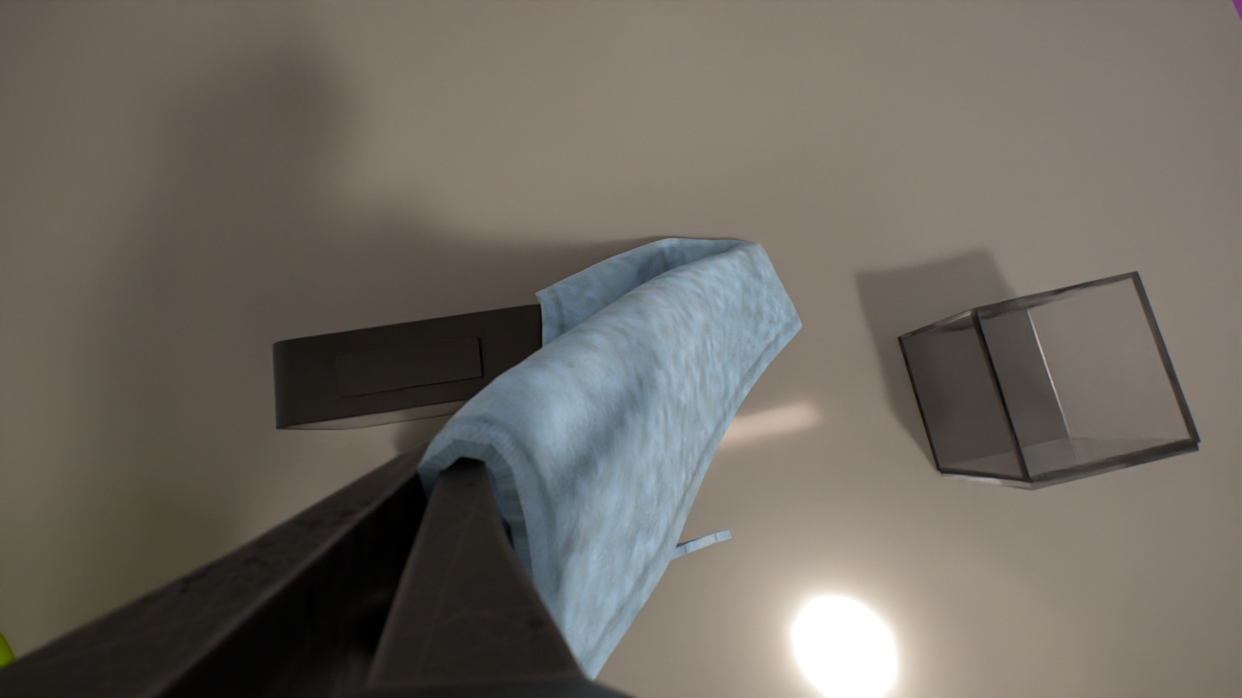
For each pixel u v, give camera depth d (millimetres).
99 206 342
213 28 360
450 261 337
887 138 348
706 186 344
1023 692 301
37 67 356
